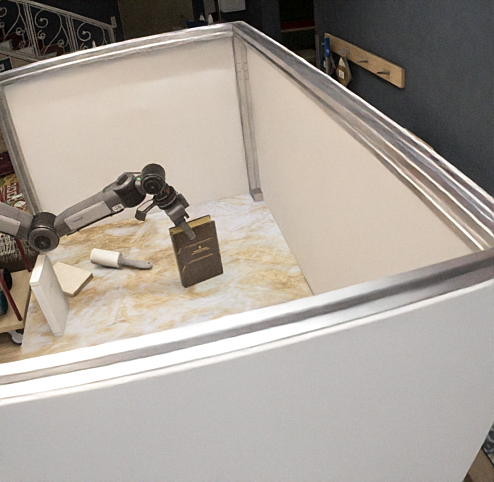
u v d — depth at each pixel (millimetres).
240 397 379
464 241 491
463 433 533
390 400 437
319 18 2488
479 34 1267
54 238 1273
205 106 1686
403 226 723
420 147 607
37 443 359
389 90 1947
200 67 1604
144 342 372
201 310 1387
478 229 460
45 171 1668
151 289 1488
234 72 1642
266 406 394
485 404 505
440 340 404
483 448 861
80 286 1511
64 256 1691
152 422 372
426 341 399
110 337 1328
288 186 1416
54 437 359
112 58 1514
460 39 1370
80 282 1520
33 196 1666
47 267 1322
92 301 1466
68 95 1543
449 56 1460
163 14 8807
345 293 395
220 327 378
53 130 1595
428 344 402
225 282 1480
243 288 1448
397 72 1805
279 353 360
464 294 378
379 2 1807
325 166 1036
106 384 339
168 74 1591
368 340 377
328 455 469
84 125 1615
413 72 1718
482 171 1451
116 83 1564
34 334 1361
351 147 863
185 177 1821
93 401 344
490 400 503
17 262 2768
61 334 1347
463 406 490
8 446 355
